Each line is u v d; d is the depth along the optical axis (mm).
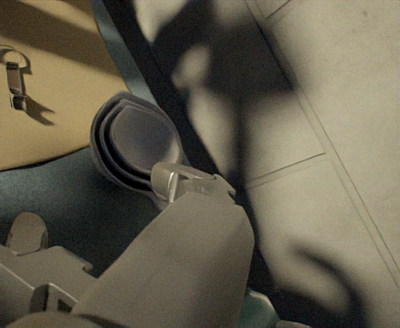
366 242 437
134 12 552
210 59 490
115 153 282
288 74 426
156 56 559
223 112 509
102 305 80
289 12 398
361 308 477
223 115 511
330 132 416
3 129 282
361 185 415
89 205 312
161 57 549
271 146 476
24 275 107
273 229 528
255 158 501
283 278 552
